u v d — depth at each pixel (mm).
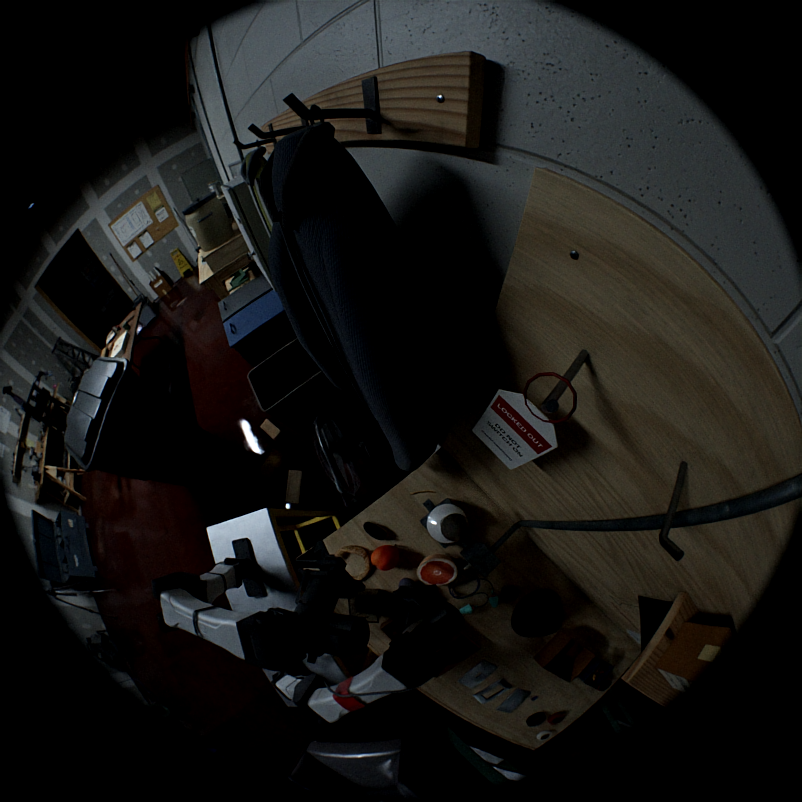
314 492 1496
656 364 116
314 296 295
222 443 1664
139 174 1274
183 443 1220
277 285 373
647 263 88
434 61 70
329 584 294
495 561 472
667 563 148
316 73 134
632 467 175
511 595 497
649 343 115
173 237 2642
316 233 174
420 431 309
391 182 239
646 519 161
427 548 592
